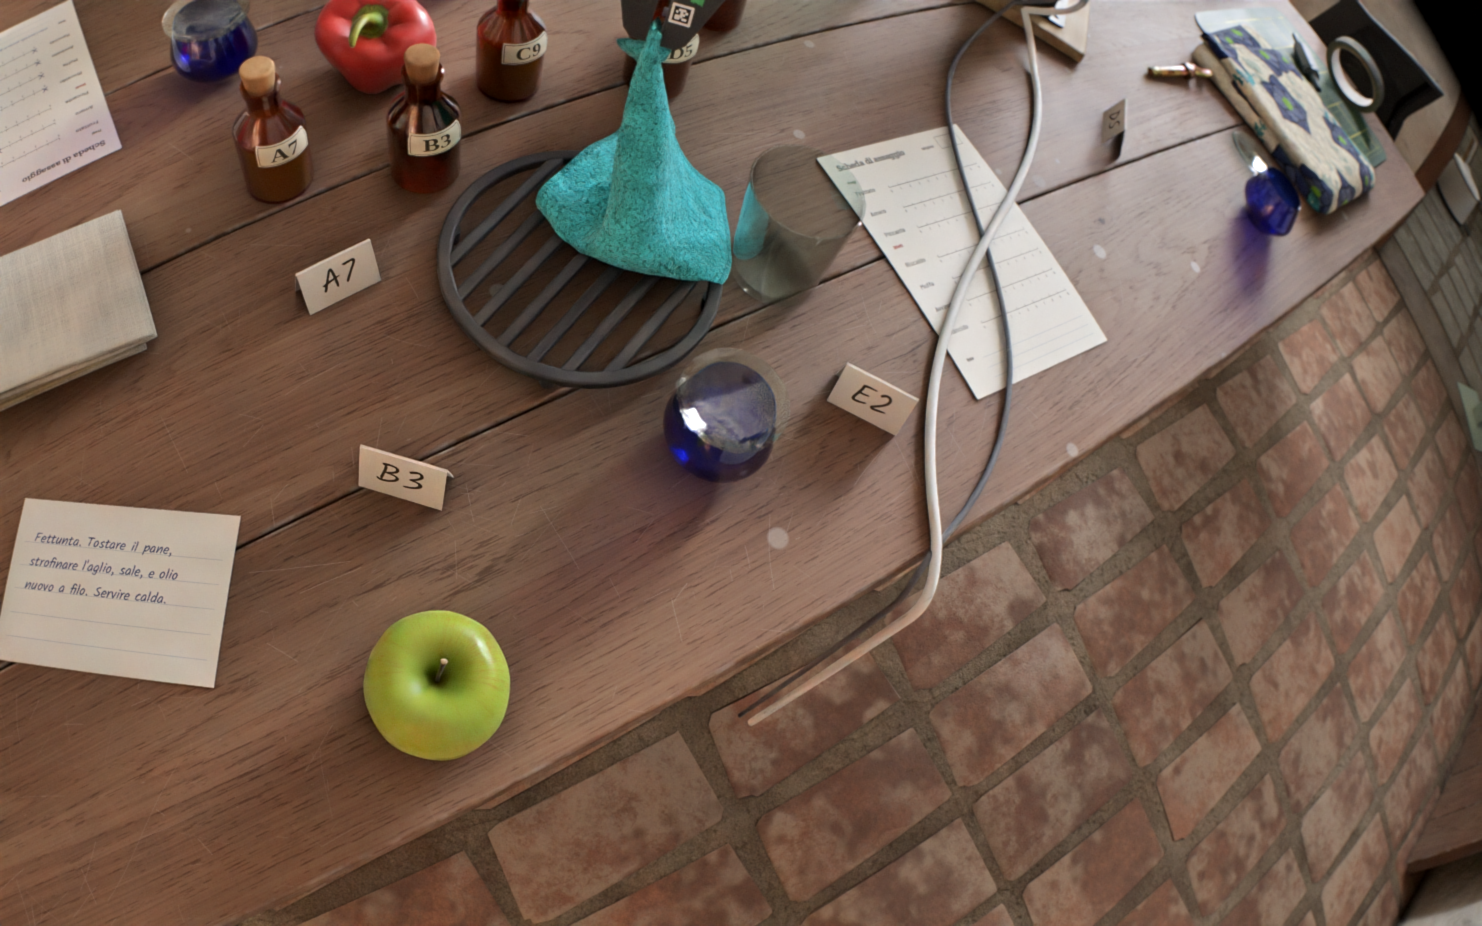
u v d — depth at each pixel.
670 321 0.651
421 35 0.646
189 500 0.609
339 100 0.699
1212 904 1.267
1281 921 1.252
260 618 0.590
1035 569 1.421
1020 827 1.308
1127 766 1.334
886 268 0.670
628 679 0.585
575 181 0.651
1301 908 1.259
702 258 0.631
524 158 0.664
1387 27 1.140
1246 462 1.494
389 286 0.653
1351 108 0.819
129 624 0.586
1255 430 1.512
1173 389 0.655
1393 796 1.309
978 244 0.680
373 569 0.599
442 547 0.604
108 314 0.610
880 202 0.686
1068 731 1.351
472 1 0.734
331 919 1.265
